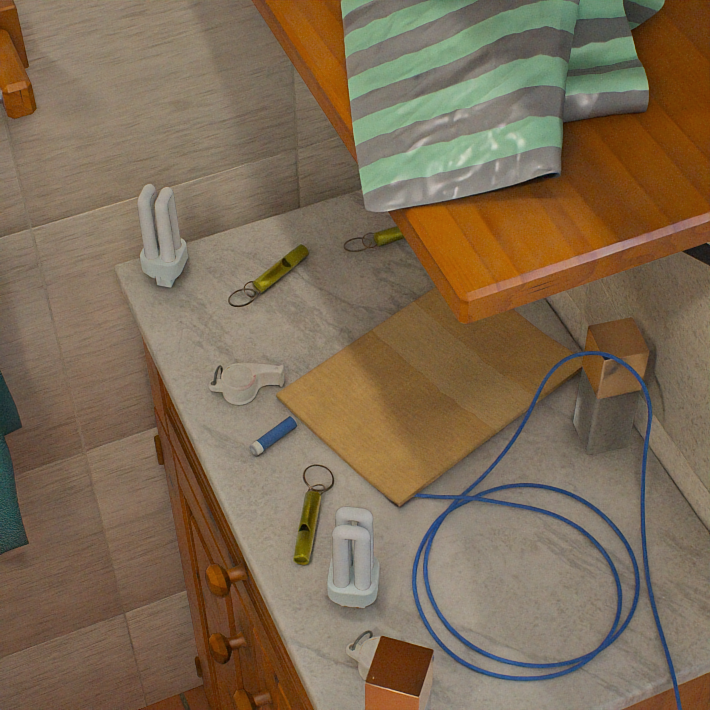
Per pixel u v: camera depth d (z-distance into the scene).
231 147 1.342
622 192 0.759
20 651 1.780
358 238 1.341
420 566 1.124
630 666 1.069
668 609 1.099
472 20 0.793
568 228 0.743
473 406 1.212
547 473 1.178
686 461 1.149
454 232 0.742
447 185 0.752
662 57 0.828
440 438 1.191
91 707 1.937
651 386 1.163
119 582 1.759
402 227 0.764
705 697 1.130
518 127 0.752
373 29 0.824
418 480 1.162
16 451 1.517
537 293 0.734
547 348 1.252
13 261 1.332
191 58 1.252
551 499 1.162
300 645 1.082
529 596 1.107
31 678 1.829
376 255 1.331
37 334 1.410
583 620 1.094
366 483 1.173
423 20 0.811
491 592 1.109
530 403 1.208
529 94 0.757
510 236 0.740
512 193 0.759
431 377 1.235
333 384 1.230
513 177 0.748
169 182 1.341
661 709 1.110
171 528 1.724
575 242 0.737
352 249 1.336
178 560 1.777
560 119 0.761
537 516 1.152
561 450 1.193
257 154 1.361
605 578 1.116
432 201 0.751
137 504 1.665
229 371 1.218
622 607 1.100
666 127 0.791
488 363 1.244
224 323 1.281
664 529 1.144
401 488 1.158
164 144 1.307
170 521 1.713
